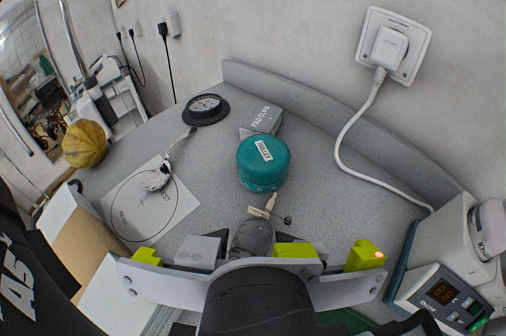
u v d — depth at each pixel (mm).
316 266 77
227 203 221
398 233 193
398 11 124
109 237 149
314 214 214
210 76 504
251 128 262
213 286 70
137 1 485
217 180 241
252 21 282
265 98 364
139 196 220
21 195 693
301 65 287
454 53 103
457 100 134
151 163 257
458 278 83
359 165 263
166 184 234
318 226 204
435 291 94
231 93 384
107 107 402
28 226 767
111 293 94
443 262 97
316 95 275
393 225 201
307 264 76
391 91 205
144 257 89
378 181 236
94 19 723
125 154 269
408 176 231
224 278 71
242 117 327
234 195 228
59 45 595
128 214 202
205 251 93
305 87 290
